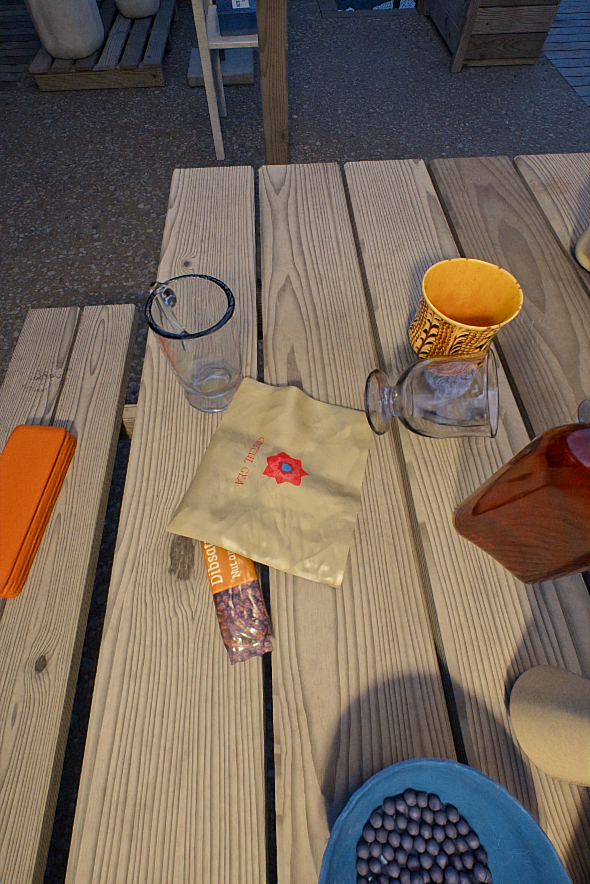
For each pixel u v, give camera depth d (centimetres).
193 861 27.3
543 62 251.3
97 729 30.9
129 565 36.8
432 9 273.9
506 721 30.8
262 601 34.0
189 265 56.0
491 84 238.2
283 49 121.1
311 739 30.5
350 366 47.2
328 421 43.2
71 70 233.2
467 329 37.8
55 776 53.7
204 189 64.6
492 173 65.6
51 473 68.9
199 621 34.5
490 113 221.9
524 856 24.8
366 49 263.9
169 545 37.6
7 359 143.6
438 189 65.0
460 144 207.1
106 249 171.5
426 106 226.6
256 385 44.8
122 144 211.8
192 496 37.2
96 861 27.4
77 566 65.0
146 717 31.3
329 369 47.1
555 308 51.2
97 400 80.3
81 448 75.2
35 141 214.6
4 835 49.6
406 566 36.4
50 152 209.1
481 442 42.3
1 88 244.2
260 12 113.7
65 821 84.2
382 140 210.0
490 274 41.9
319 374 46.8
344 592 35.4
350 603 35.0
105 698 31.9
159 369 47.4
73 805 85.4
